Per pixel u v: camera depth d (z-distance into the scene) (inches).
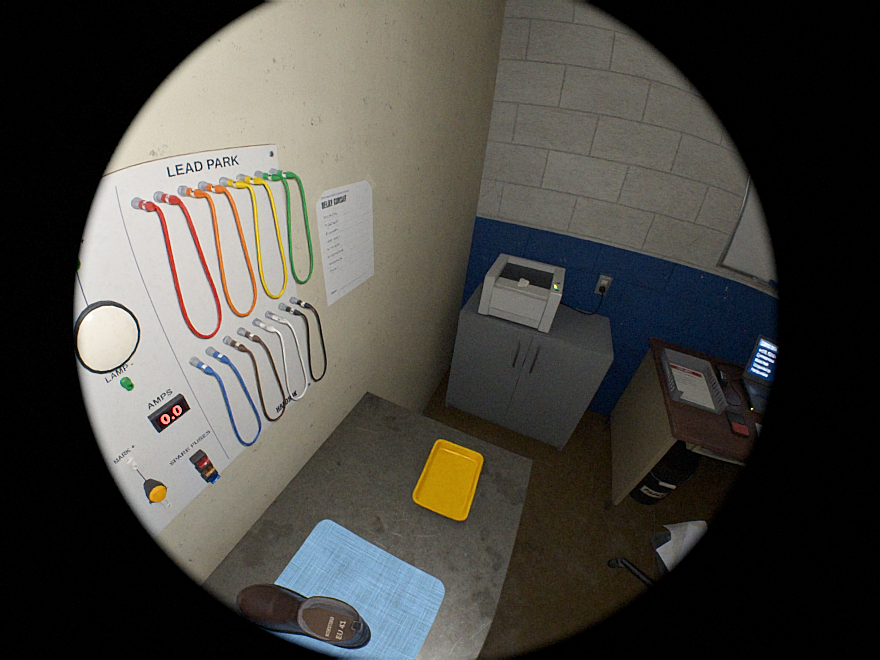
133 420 14.81
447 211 54.28
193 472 19.54
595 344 59.58
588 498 63.67
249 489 26.63
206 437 20.08
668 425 48.40
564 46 49.78
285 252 22.55
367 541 27.11
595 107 52.93
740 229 50.28
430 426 38.95
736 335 59.52
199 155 14.60
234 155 16.46
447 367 95.14
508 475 33.99
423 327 61.02
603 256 65.44
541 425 71.31
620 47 45.73
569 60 50.71
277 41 16.52
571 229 65.72
